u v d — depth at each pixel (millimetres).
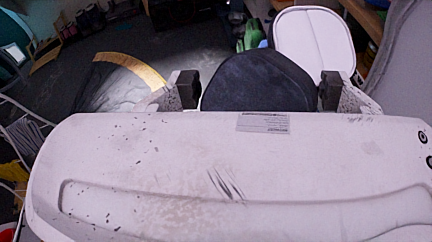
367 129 75
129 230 63
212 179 70
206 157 76
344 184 62
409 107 221
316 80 137
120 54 1745
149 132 88
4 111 1763
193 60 1625
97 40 1915
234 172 71
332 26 133
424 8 149
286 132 79
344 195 60
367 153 68
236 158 75
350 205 59
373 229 51
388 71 261
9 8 1396
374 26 402
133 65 1660
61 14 1828
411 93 206
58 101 1602
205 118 89
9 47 1795
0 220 1100
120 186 72
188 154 78
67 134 93
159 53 1700
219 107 134
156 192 69
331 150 71
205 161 75
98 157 82
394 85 254
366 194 58
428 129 66
